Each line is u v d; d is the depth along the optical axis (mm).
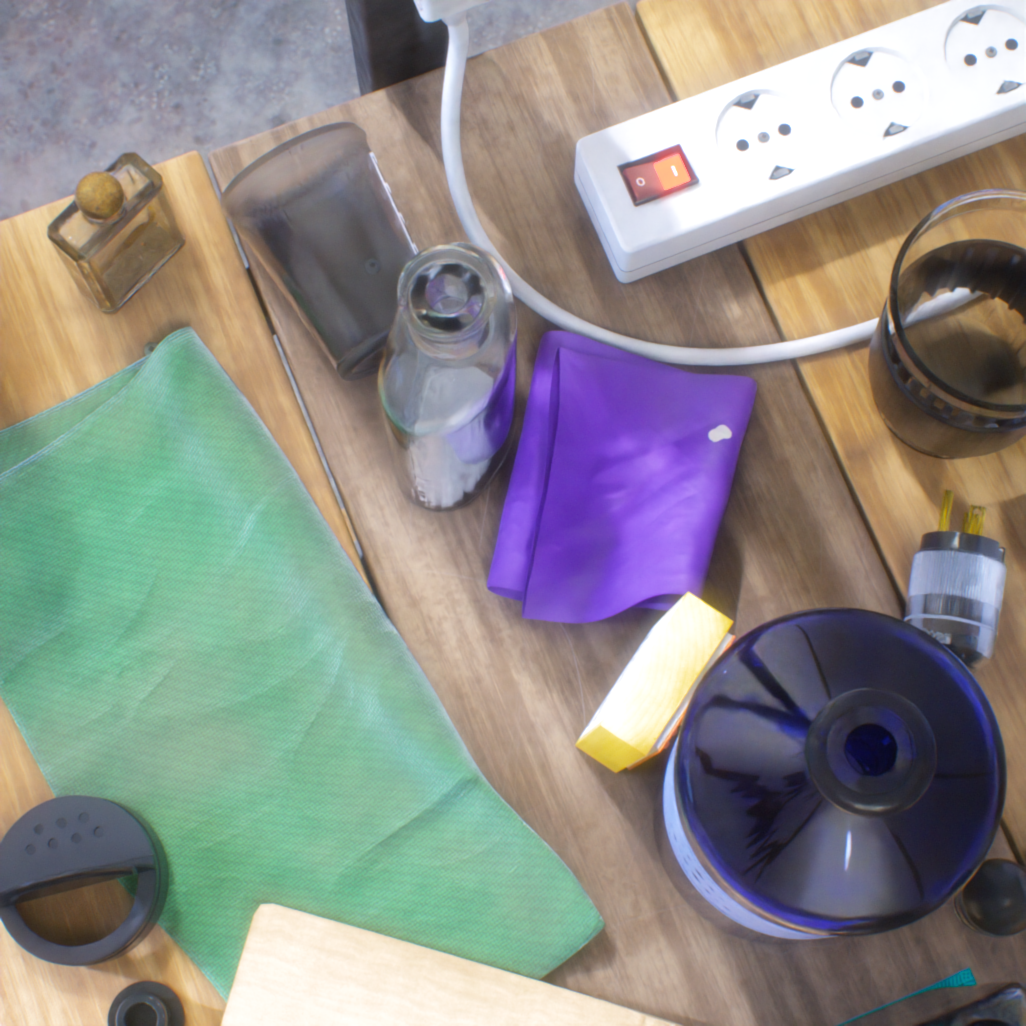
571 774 865
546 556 861
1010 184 925
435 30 916
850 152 886
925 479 894
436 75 936
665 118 889
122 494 888
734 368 905
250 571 879
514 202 923
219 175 925
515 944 845
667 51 939
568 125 931
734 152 889
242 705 868
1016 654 877
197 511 886
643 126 888
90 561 881
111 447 893
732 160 888
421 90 935
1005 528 889
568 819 860
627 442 887
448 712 870
